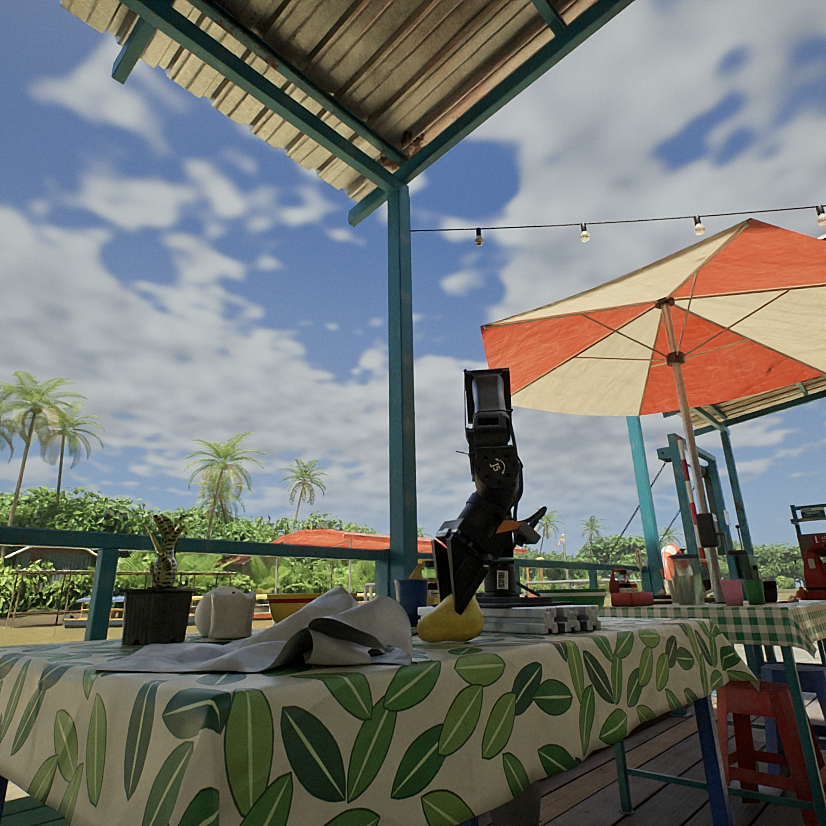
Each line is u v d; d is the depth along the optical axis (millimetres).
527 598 952
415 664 533
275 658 539
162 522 880
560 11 2128
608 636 839
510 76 2277
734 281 2558
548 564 2982
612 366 3430
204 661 550
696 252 2128
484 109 2341
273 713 406
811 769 1751
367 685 477
